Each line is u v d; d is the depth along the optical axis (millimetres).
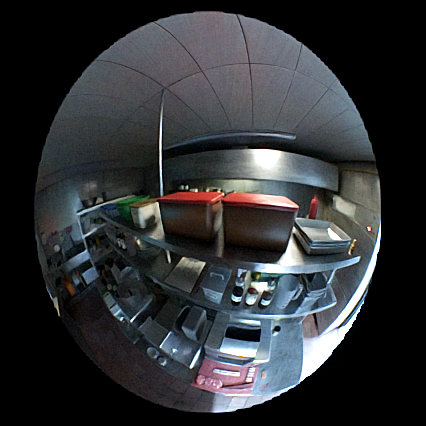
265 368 232
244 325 427
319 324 476
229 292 564
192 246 461
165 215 528
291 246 387
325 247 247
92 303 909
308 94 264
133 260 792
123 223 707
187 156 2090
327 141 686
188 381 211
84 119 263
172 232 542
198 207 446
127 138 1106
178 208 485
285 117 735
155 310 783
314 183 1271
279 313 359
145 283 1145
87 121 317
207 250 433
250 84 452
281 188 2336
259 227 381
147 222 649
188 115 952
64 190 918
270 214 351
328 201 1632
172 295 1221
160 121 555
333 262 200
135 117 722
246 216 392
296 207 300
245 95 594
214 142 1995
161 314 744
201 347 497
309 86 187
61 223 840
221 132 1429
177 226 517
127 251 899
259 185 2551
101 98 237
